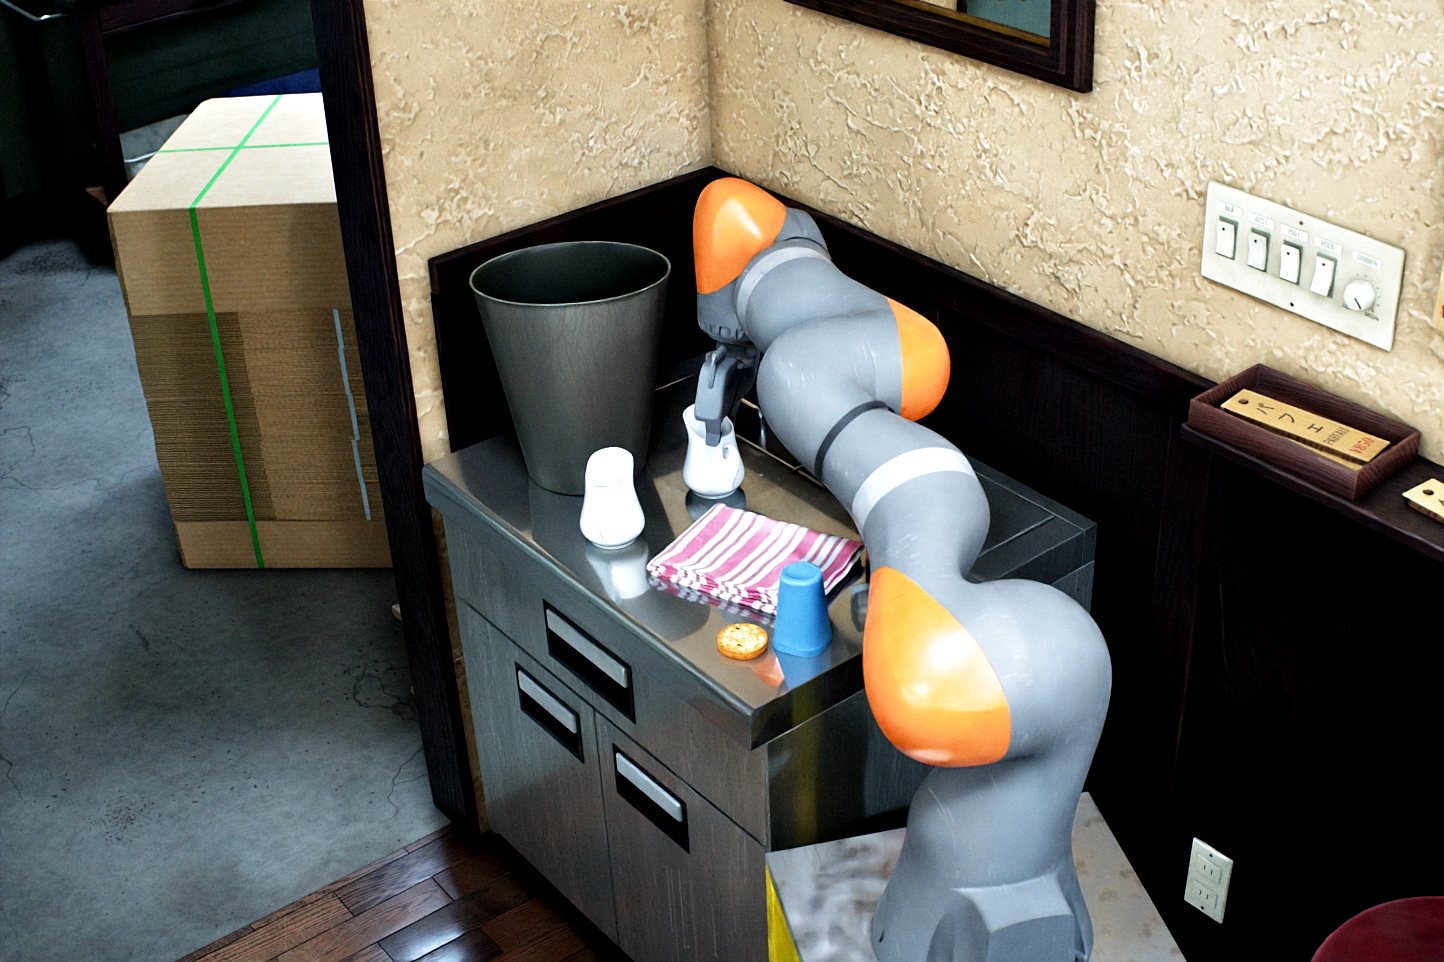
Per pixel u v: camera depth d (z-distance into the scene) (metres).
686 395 2.685
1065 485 2.395
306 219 3.364
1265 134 1.934
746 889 2.239
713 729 2.157
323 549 3.748
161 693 3.409
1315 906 2.275
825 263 2.115
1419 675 2.009
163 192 3.440
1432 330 1.845
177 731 3.305
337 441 3.615
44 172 5.605
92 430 4.355
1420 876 2.107
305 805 3.115
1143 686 2.402
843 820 2.229
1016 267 2.334
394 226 2.473
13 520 3.993
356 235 2.521
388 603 3.656
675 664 2.130
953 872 1.766
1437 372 1.858
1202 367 2.133
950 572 1.722
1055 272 2.279
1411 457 1.896
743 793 2.154
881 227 2.525
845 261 2.607
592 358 2.333
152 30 5.659
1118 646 2.420
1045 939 1.737
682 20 2.654
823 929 1.926
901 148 2.432
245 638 3.563
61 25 5.450
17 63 5.404
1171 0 1.971
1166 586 2.300
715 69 2.705
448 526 2.589
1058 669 1.653
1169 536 2.264
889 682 1.666
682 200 2.764
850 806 2.227
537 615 2.448
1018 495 2.411
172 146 3.674
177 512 3.730
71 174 5.435
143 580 3.759
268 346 3.513
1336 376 1.972
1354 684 2.096
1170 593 2.298
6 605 3.690
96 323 4.903
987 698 1.636
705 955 2.408
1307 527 2.075
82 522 3.974
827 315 2.057
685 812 2.295
